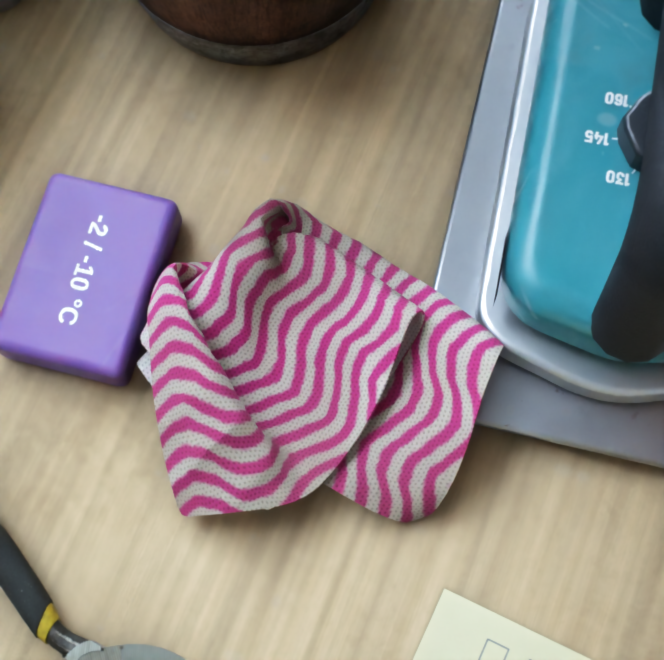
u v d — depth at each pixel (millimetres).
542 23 441
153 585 406
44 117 462
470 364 395
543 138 394
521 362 407
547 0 444
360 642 399
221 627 401
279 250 432
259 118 460
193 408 394
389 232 444
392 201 448
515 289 384
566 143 392
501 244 414
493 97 448
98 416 425
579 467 416
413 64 466
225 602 404
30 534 412
